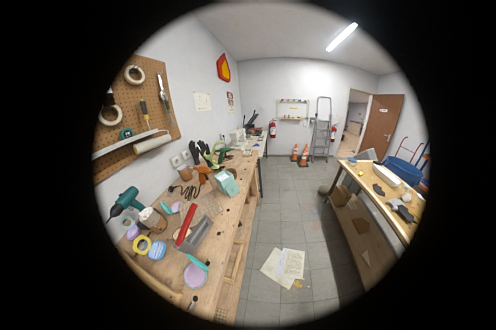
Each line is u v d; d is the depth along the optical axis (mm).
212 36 715
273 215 1264
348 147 3279
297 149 2654
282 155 2794
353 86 1552
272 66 1655
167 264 183
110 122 173
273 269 681
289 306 370
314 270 612
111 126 190
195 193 520
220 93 1236
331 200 1147
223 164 817
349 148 3186
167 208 387
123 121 243
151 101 373
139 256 164
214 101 1121
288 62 1566
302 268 652
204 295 132
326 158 2580
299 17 497
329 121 1993
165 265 177
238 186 571
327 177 1859
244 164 797
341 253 681
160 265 171
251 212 1077
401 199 376
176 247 188
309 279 548
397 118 1027
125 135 242
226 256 257
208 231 327
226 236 315
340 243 779
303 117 2165
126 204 206
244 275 636
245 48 1176
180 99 614
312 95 1885
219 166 737
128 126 274
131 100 256
